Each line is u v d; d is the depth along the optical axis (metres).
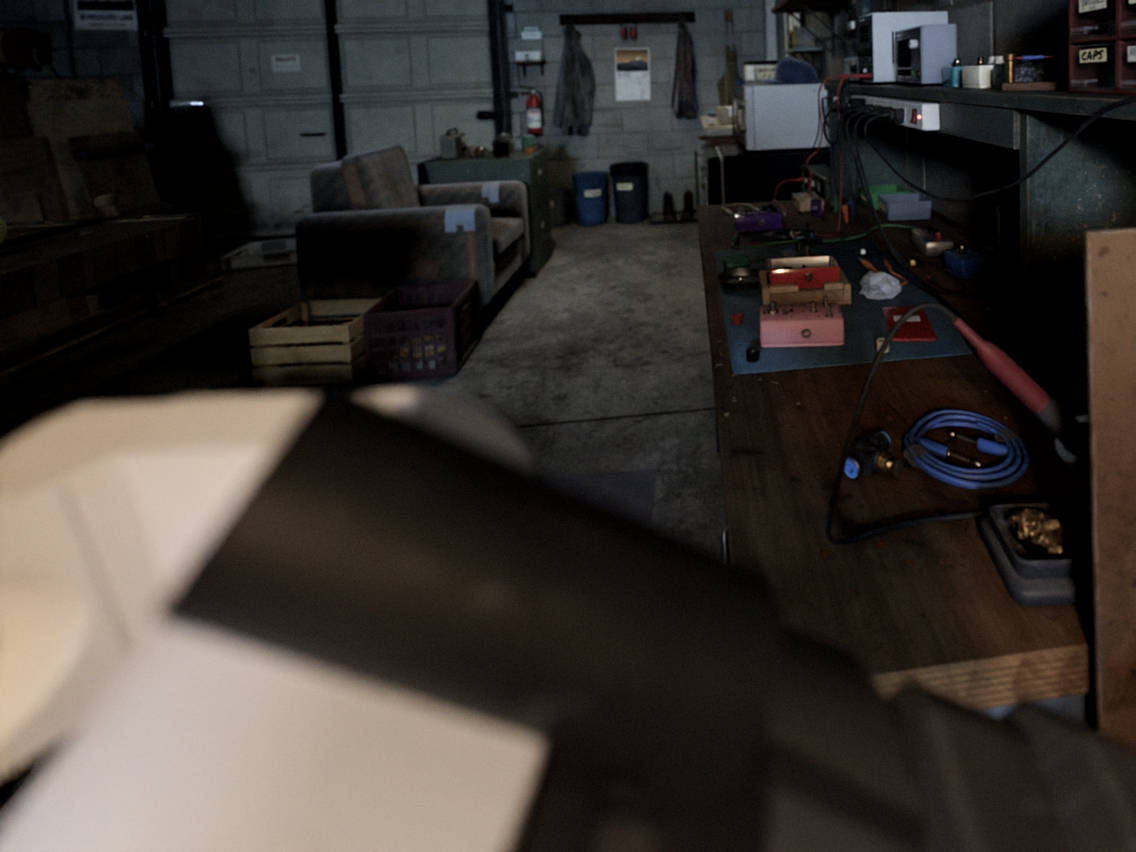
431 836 0.093
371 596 0.088
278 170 4.768
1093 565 0.401
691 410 2.126
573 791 0.110
